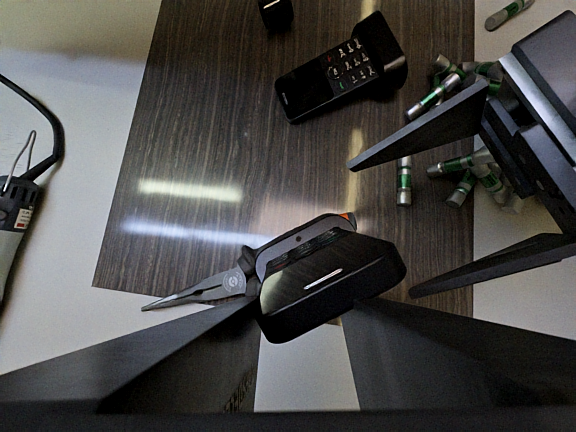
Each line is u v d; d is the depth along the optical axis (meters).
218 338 0.053
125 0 0.366
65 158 0.329
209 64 0.326
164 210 0.296
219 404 0.052
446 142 0.172
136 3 0.362
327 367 0.249
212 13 0.340
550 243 0.118
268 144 0.296
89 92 0.343
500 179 0.253
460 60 0.287
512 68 0.120
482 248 0.252
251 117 0.305
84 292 0.293
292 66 0.311
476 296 0.245
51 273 0.302
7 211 0.285
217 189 0.293
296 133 0.294
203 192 0.295
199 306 0.274
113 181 0.314
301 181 0.283
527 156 0.121
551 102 0.112
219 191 0.293
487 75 0.242
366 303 0.074
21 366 0.285
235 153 0.299
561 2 0.288
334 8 0.319
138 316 0.280
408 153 0.165
